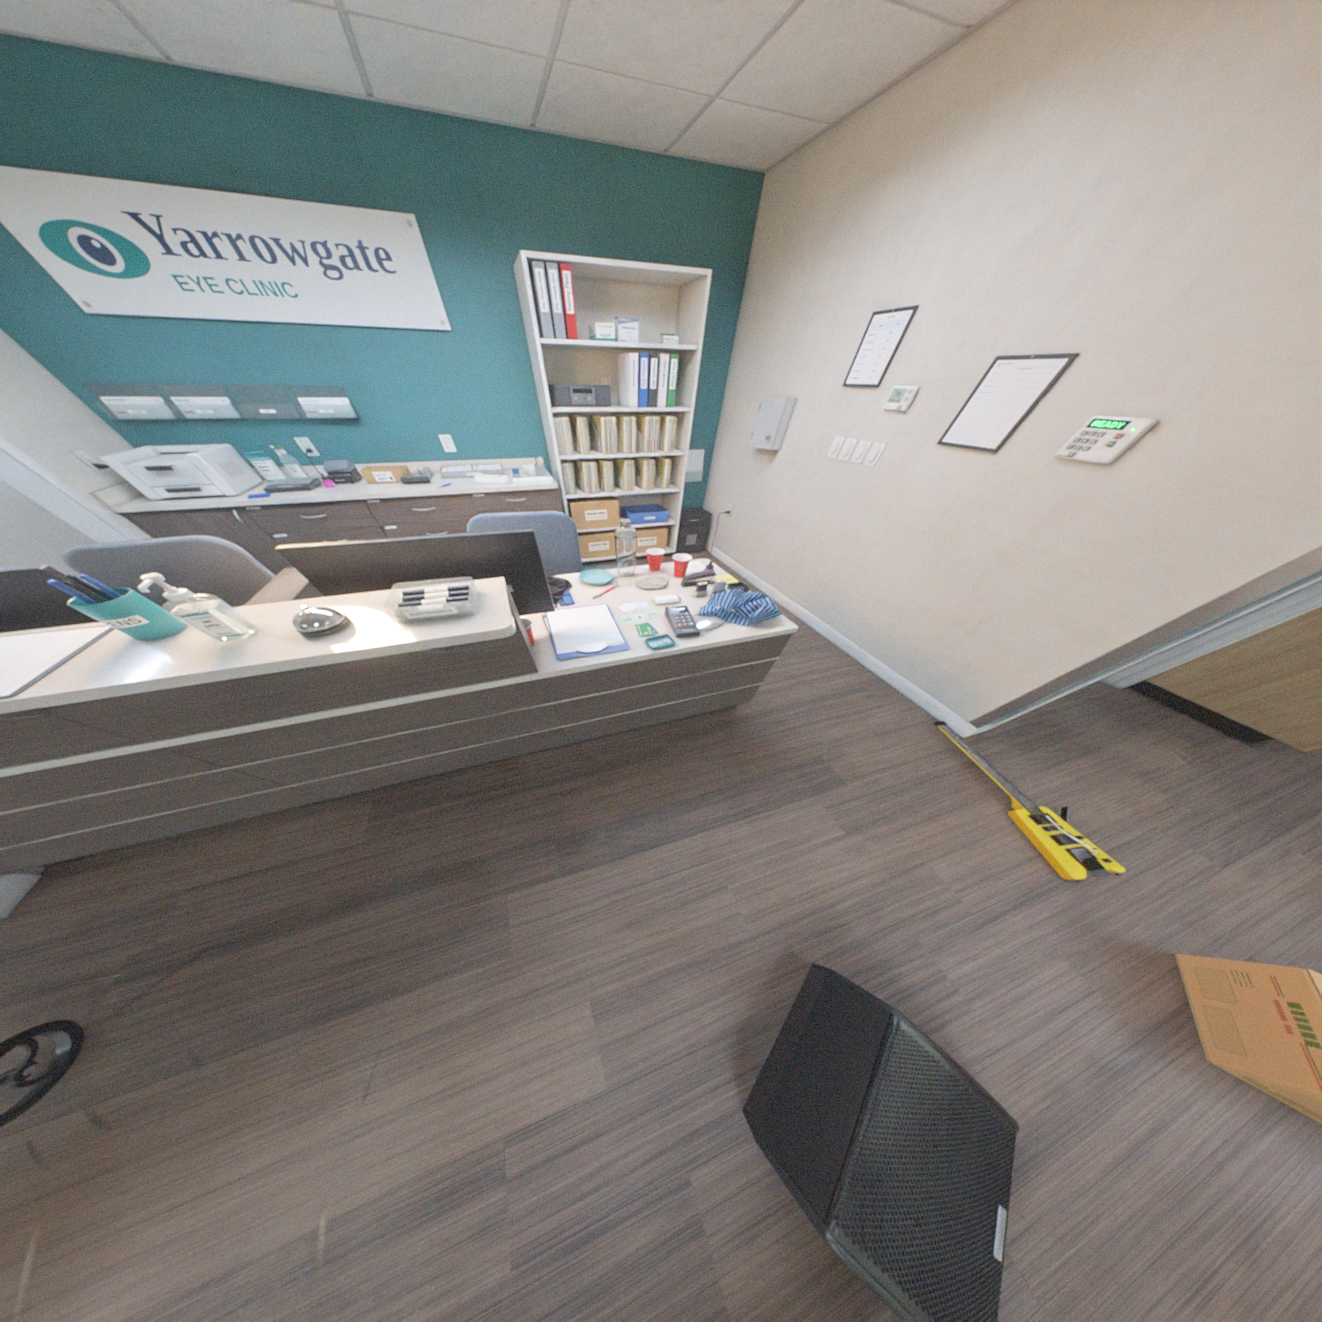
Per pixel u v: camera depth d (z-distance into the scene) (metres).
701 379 2.355
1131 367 0.932
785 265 1.754
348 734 0.968
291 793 1.145
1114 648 1.110
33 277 1.400
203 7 0.984
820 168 1.479
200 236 1.419
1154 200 0.836
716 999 0.924
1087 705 1.799
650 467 2.483
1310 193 0.690
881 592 1.800
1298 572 0.808
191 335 1.623
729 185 1.709
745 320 2.095
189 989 0.924
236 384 1.786
